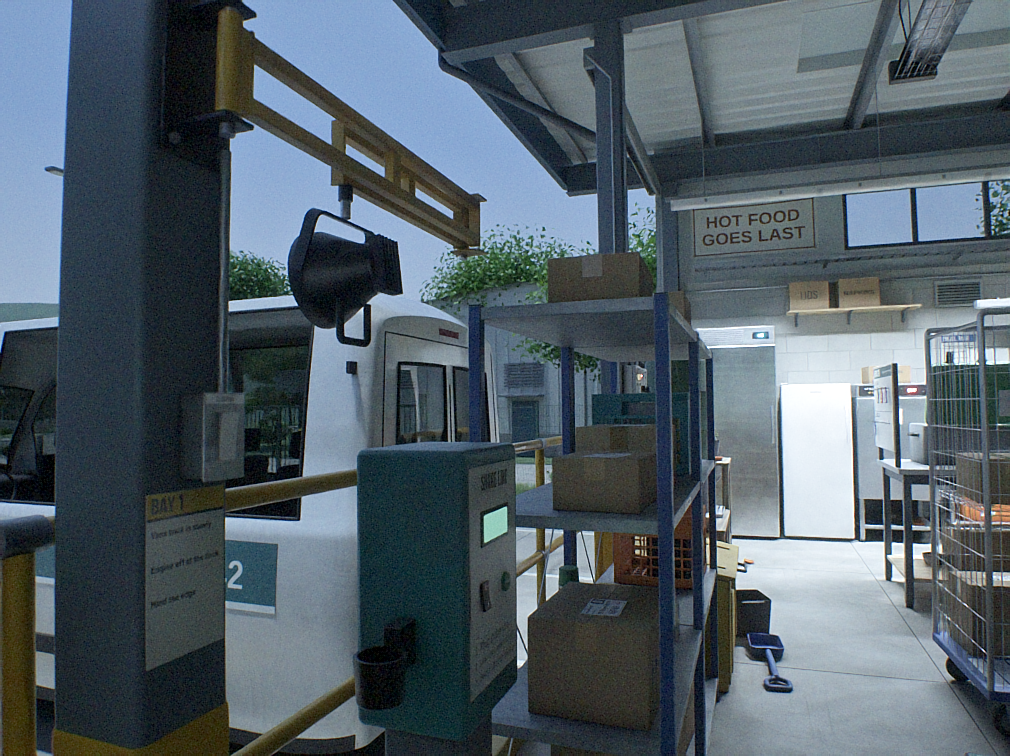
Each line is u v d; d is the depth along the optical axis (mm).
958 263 6536
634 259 1564
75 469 870
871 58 5545
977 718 2605
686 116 6773
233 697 3172
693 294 7340
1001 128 6273
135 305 845
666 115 6714
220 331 943
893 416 4172
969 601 2779
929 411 3109
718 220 7332
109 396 853
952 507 5831
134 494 833
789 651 3405
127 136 862
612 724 1461
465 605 1056
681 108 6561
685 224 7478
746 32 5186
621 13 4256
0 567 856
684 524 2560
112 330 856
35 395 6254
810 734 2529
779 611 4075
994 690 2413
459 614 1051
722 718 2683
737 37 5260
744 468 6301
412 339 3539
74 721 854
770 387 6251
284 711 3074
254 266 32310
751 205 7225
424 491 1079
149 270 856
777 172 7020
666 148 7585
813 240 6994
